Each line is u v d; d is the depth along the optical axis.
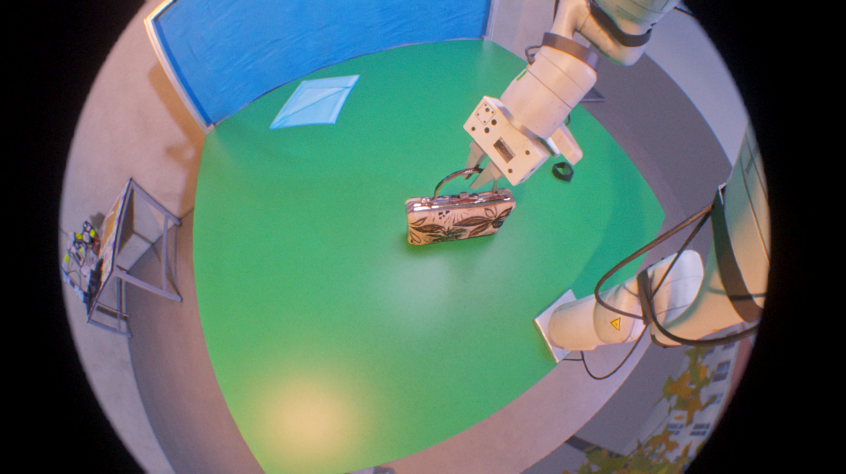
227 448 0.681
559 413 0.877
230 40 0.435
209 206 0.528
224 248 0.477
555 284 0.452
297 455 0.295
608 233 0.502
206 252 0.471
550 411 0.890
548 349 0.393
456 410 0.357
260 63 0.622
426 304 0.440
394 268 0.467
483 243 0.489
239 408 0.323
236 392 0.340
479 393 0.370
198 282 0.436
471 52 0.868
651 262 1.217
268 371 0.372
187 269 1.173
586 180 0.569
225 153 0.614
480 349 0.405
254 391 0.349
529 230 0.501
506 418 0.901
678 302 0.115
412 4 0.682
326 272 0.461
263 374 0.368
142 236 1.075
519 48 1.736
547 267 0.467
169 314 1.016
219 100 0.619
